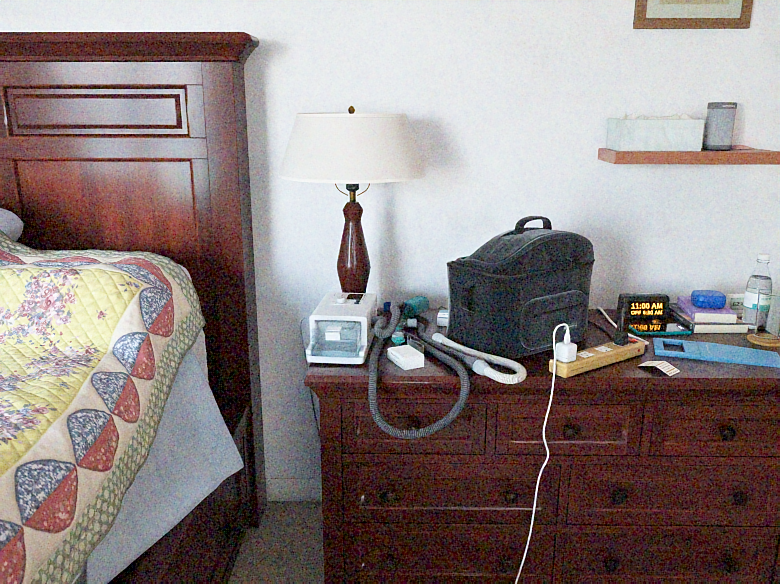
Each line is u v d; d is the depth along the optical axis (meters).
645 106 2.034
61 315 1.516
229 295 2.032
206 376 1.977
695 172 2.083
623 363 1.665
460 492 1.712
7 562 0.936
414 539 1.742
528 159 2.080
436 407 1.643
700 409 1.634
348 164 1.710
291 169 1.779
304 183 2.111
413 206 2.124
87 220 2.002
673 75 2.009
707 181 2.090
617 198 2.108
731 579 1.758
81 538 1.129
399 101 2.041
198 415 1.727
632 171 2.085
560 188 2.102
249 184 2.077
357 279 1.937
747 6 1.936
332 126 1.721
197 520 1.594
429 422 1.662
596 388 1.594
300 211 2.134
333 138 1.718
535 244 1.630
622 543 1.735
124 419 1.338
